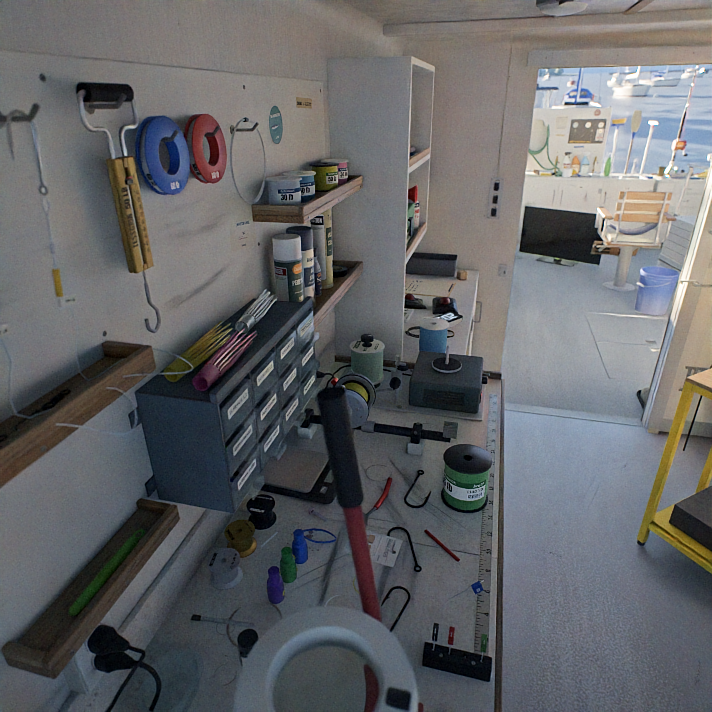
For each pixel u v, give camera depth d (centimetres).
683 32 223.5
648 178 631.3
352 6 154.4
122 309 75.8
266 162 117.3
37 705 69.4
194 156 83.4
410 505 120.5
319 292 141.1
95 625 66.6
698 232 256.2
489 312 301.1
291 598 98.9
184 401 78.3
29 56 56.9
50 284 62.8
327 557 107.7
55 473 66.7
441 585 101.1
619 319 456.7
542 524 237.8
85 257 67.8
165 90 80.1
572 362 383.4
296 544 104.4
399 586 100.4
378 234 170.8
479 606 96.6
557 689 171.3
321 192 138.8
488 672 83.1
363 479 129.8
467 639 90.9
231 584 101.3
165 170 82.2
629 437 297.9
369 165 162.1
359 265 161.6
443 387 153.3
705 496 216.7
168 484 87.3
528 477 267.5
